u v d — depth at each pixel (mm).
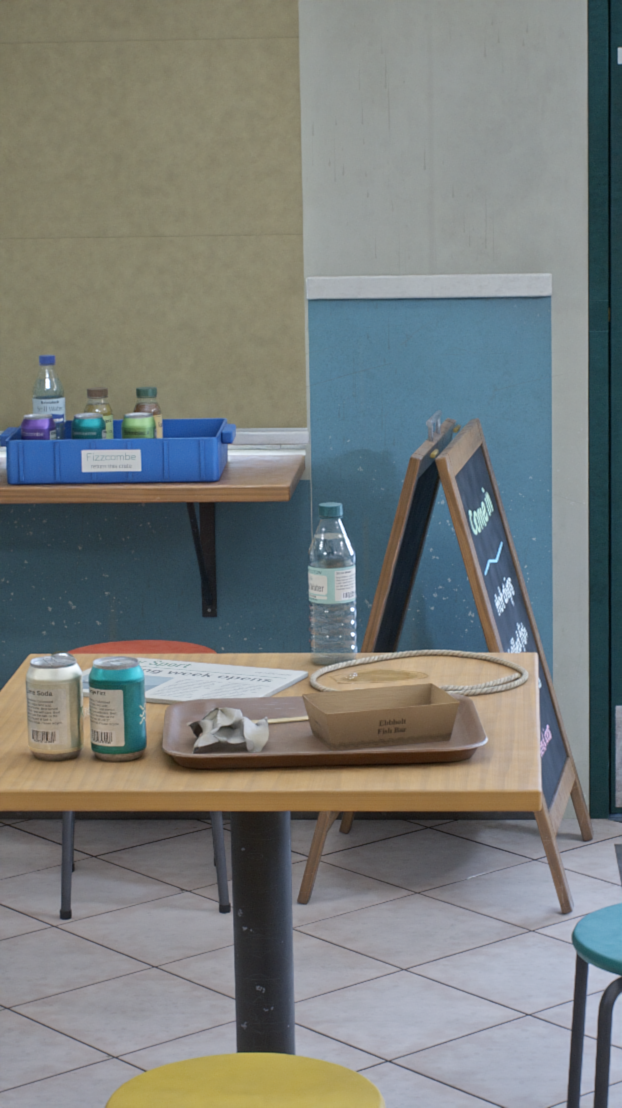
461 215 5417
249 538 5567
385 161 5409
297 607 5586
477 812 5624
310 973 4731
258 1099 2989
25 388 5526
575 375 5458
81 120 5422
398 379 5486
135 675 3235
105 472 5197
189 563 5586
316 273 5460
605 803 5613
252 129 5400
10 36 5404
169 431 5446
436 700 3363
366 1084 3018
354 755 3198
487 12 5342
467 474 5117
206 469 5188
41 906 5128
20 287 5489
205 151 5415
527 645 5301
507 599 5206
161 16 5375
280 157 5406
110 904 5131
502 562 5257
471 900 5110
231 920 5024
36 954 4859
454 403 5486
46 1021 4526
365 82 5384
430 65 5369
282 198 5420
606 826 5566
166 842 5519
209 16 5368
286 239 5432
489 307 5446
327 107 5398
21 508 5591
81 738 3269
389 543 4946
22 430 5250
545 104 5366
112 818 5685
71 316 5492
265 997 3492
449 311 5453
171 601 5603
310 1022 4496
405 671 3680
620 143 5371
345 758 3201
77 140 5429
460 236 5425
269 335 5469
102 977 4733
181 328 5480
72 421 5250
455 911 5048
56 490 5186
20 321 5502
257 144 5404
